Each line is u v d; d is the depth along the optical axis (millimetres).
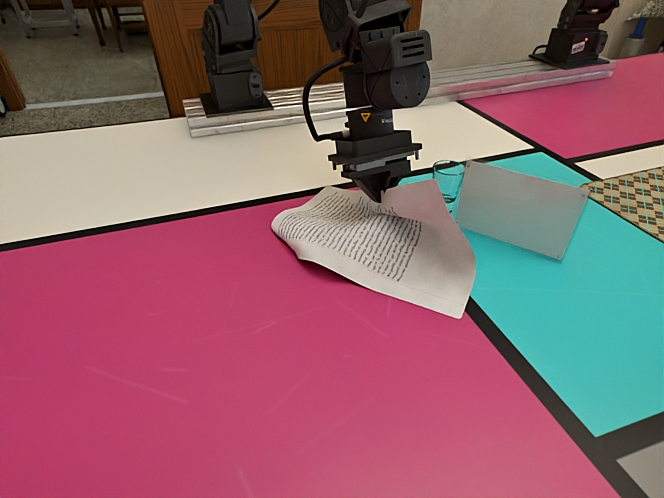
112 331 484
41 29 4908
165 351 461
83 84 3440
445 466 366
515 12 1897
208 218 661
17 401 418
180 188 733
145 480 359
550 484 355
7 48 4249
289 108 929
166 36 1416
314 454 374
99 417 403
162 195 715
